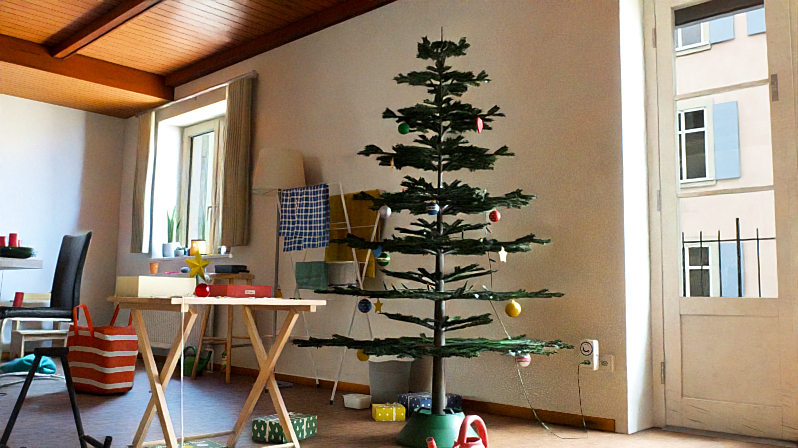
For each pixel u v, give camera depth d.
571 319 3.218
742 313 2.950
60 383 4.300
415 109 2.773
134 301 2.185
